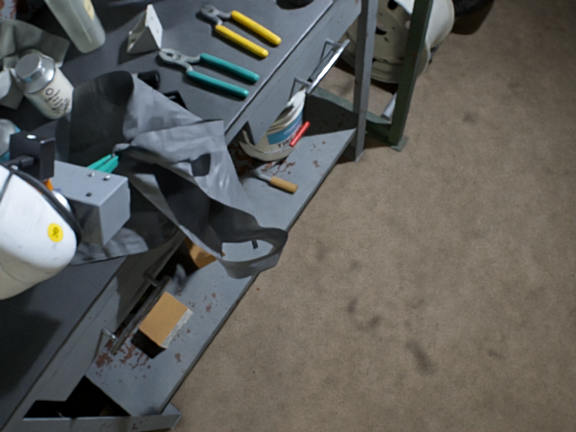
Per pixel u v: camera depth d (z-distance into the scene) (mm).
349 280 1537
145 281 779
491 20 1898
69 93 759
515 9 1913
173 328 1245
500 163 1646
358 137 1551
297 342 1476
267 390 1428
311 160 1466
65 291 653
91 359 746
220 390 1439
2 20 826
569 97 1726
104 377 1266
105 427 948
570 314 1424
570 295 1447
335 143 1481
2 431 609
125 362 1278
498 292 1476
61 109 758
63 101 751
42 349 623
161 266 803
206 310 1316
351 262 1559
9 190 374
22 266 384
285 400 1412
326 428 1370
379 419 1365
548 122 1692
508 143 1673
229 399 1426
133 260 707
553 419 1311
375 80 1824
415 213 1603
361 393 1400
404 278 1523
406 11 1462
